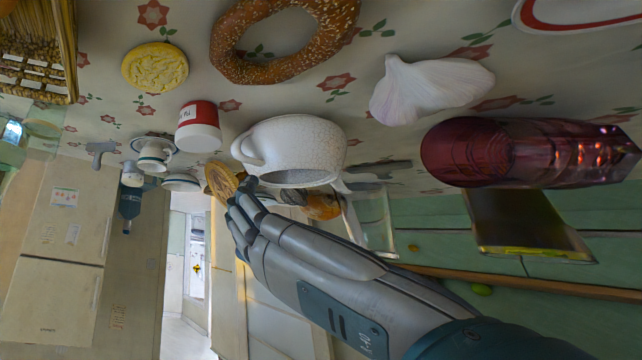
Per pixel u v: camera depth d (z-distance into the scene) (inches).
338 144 10.57
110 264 85.23
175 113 13.88
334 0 5.96
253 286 87.33
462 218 39.63
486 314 43.56
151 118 14.92
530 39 6.84
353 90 9.85
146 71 10.30
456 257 39.26
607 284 28.22
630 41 6.47
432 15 6.67
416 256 43.62
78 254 60.82
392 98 8.02
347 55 8.33
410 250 43.81
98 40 9.59
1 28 9.44
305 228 5.75
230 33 7.30
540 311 38.93
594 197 30.21
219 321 106.71
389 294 4.30
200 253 298.54
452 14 6.57
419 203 45.08
